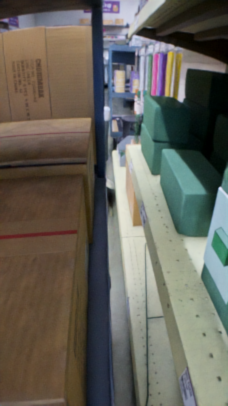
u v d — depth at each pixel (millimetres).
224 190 269
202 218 410
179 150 562
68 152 335
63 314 148
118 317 936
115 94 2288
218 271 291
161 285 360
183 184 409
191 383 239
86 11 7194
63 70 539
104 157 584
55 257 190
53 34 498
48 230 217
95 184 579
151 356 654
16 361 123
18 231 214
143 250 1012
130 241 1057
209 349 265
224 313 282
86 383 227
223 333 281
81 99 576
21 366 121
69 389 129
